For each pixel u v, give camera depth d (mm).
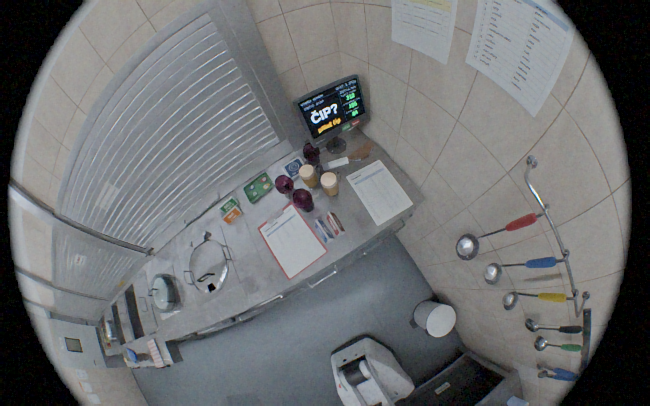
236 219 953
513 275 379
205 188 895
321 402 1056
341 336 1331
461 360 815
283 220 890
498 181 356
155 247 954
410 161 769
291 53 591
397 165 901
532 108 152
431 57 329
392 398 776
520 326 326
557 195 161
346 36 545
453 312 917
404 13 271
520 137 224
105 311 918
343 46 614
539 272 248
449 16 180
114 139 370
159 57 296
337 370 968
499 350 477
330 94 645
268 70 570
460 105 355
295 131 914
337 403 1029
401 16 287
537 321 227
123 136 394
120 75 228
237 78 548
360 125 1009
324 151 1004
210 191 928
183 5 206
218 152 777
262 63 533
